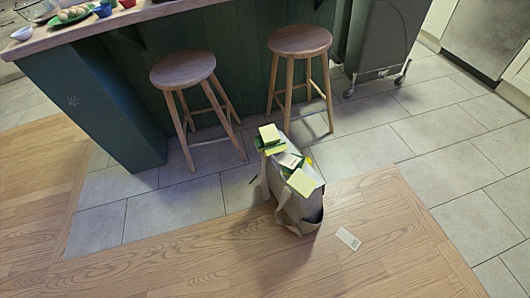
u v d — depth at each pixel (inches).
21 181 57.75
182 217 46.78
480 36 58.79
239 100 59.70
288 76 42.53
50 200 52.66
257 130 60.90
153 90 50.32
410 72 70.90
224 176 52.42
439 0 67.85
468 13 60.02
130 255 42.46
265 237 42.52
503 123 53.85
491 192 42.95
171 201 49.49
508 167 45.97
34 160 62.65
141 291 38.13
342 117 60.84
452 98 61.45
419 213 42.20
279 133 38.22
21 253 44.09
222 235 43.55
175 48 44.66
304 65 56.84
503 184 43.67
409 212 42.57
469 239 38.02
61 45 29.91
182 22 41.33
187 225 45.53
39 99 85.78
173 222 46.23
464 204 42.18
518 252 35.38
